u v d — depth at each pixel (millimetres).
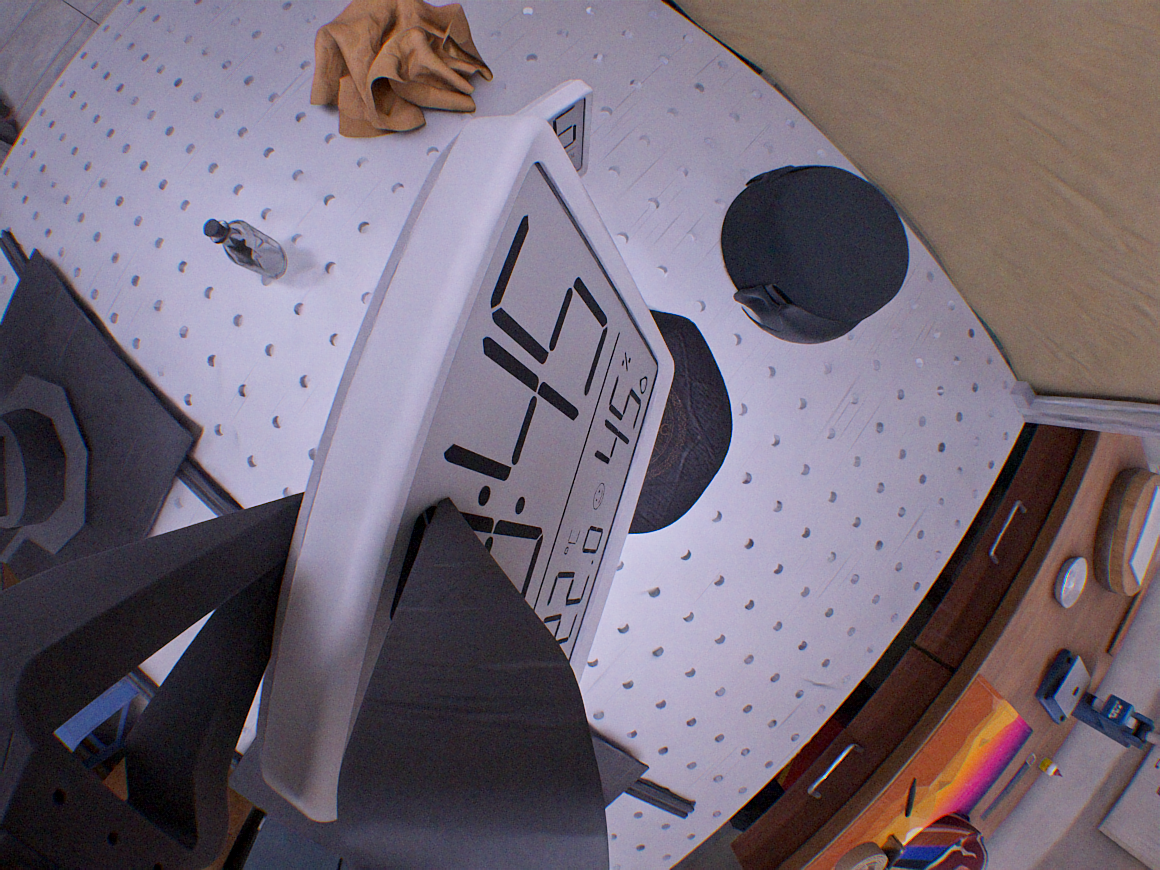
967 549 1046
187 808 55
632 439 205
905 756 611
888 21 336
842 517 591
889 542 605
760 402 562
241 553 76
